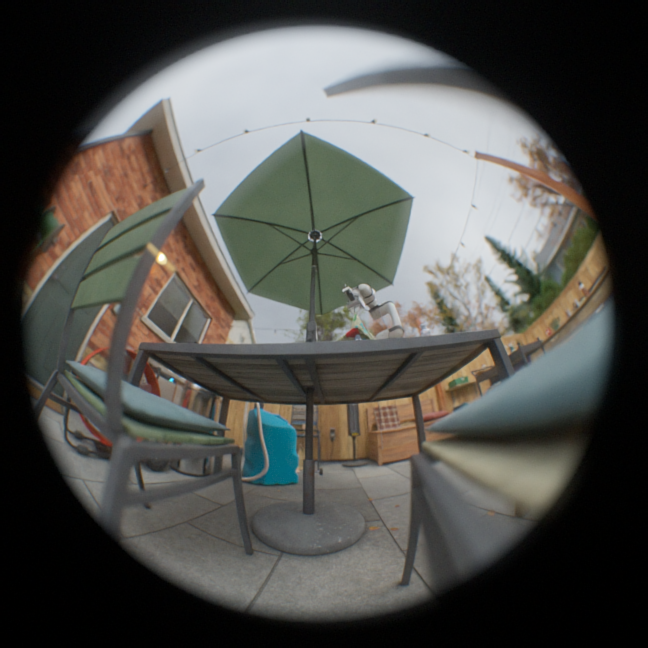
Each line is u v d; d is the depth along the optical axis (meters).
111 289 0.130
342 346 0.465
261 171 1.009
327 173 1.099
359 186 1.172
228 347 0.490
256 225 1.533
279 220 1.556
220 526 0.289
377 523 0.390
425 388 0.967
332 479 1.177
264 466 1.003
